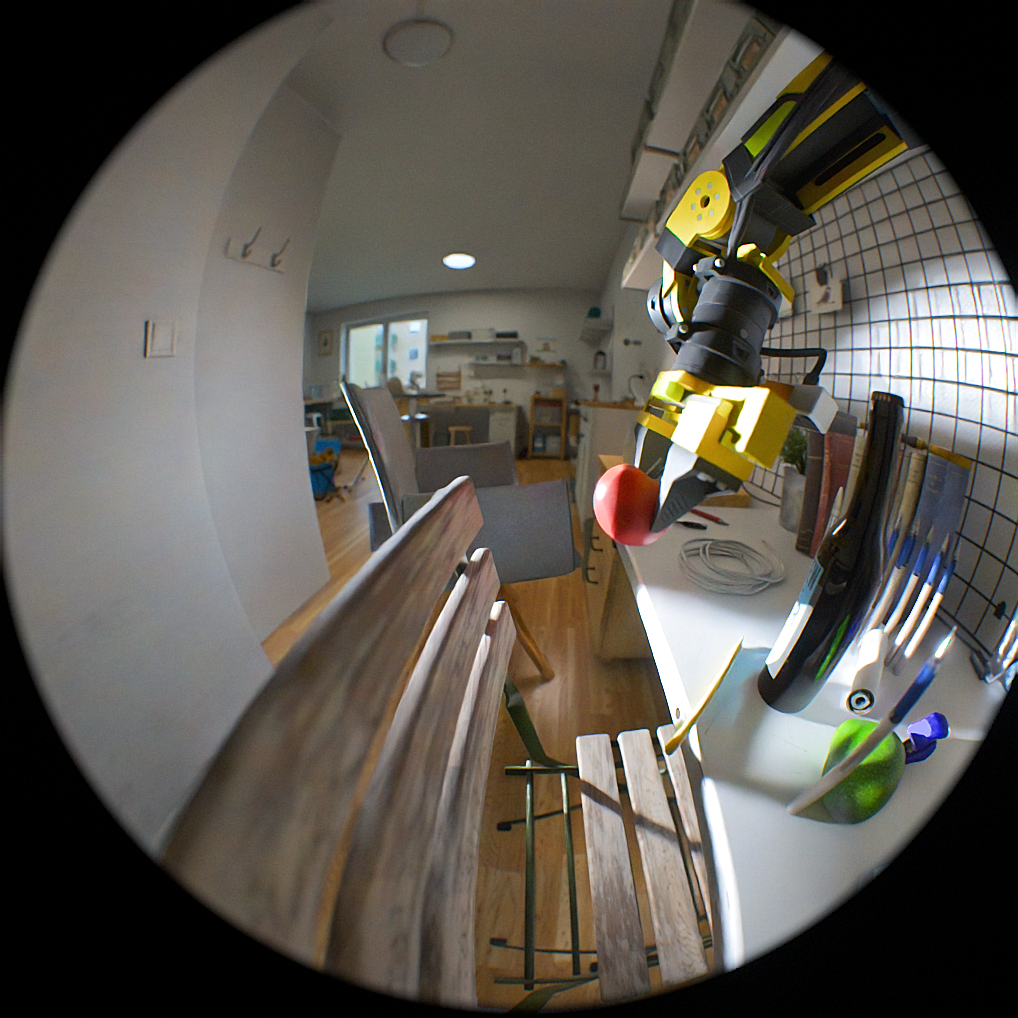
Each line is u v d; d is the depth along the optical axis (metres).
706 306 0.166
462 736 0.140
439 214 1.954
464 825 0.092
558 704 0.797
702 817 0.090
